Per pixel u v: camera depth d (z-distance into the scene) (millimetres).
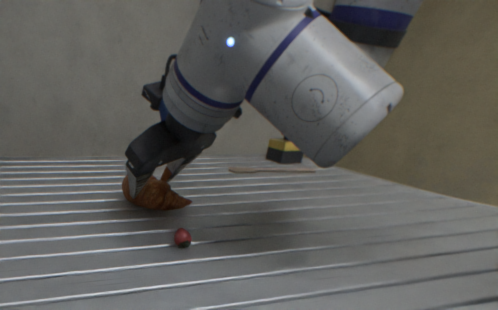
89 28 1556
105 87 1670
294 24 428
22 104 1597
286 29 429
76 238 592
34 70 1558
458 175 1476
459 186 1477
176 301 438
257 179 960
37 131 1659
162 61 1699
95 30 1566
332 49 426
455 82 1466
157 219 686
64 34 1538
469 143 1441
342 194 871
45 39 1525
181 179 928
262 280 493
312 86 432
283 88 445
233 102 519
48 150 1707
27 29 1492
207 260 544
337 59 425
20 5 1454
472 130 1433
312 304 447
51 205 712
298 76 434
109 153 1798
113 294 452
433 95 1522
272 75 444
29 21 1484
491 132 1393
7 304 417
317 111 438
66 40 1549
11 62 1521
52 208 698
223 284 479
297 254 570
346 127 432
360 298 464
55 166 984
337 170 1090
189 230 636
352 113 427
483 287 504
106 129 1747
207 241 601
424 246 620
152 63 1689
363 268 538
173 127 584
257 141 2022
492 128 1391
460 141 1462
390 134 1670
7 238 570
